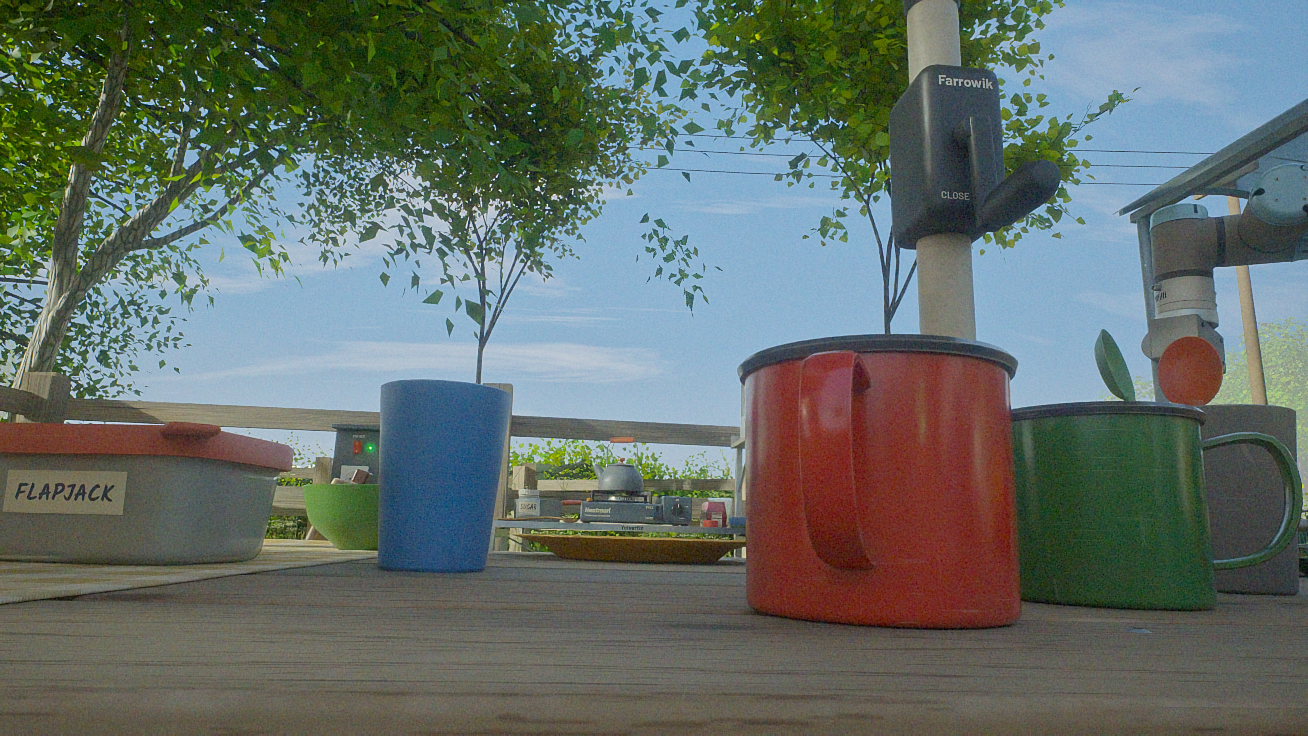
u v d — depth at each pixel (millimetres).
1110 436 313
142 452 366
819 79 4321
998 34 4315
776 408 239
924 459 217
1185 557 304
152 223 5806
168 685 111
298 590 275
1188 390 544
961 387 223
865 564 205
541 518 2294
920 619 209
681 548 643
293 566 409
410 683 117
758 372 250
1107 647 184
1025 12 4526
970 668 147
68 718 106
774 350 239
